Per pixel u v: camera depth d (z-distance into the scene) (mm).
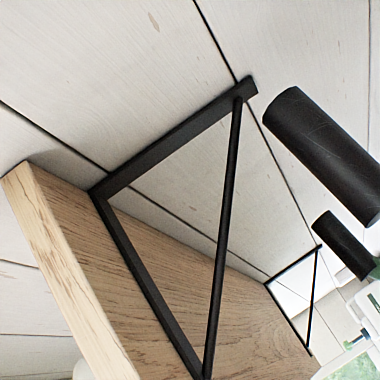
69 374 849
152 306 347
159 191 452
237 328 556
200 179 477
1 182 311
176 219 527
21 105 273
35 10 227
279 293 1315
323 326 2031
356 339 1883
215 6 291
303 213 777
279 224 754
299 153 315
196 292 493
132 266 358
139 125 351
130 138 359
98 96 303
